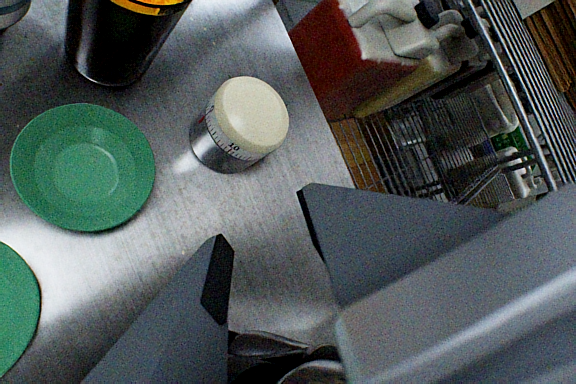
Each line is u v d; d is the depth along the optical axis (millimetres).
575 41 411
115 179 219
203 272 79
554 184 267
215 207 264
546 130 315
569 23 404
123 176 221
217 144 242
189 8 306
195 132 255
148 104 254
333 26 456
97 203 206
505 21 361
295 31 510
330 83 490
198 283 73
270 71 348
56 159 199
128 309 204
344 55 455
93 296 194
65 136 202
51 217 176
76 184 203
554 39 420
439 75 618
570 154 350
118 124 218
